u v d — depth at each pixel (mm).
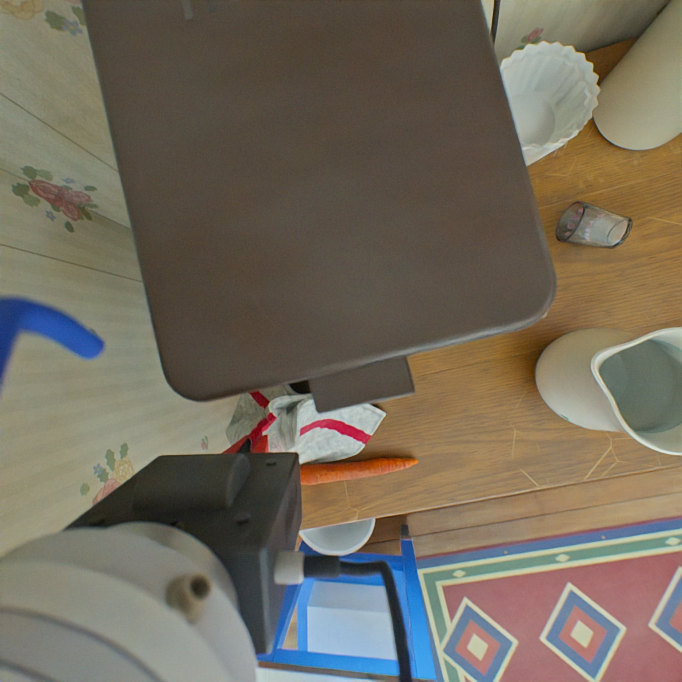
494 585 1152
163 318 160
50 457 387
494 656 1150
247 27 156
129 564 85
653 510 1098
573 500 1129
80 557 84
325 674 657
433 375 451
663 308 417
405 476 454
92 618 68
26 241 422
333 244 150
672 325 416
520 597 1141
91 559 84
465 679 1161
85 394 451
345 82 150
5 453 344
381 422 459
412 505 453
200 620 84
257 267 154
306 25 153
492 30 288
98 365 483
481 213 142
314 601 930
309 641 911
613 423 293
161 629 74
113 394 497
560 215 433
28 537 346
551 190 435
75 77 323
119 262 577
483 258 142
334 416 422
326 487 468
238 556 119
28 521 350
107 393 487
